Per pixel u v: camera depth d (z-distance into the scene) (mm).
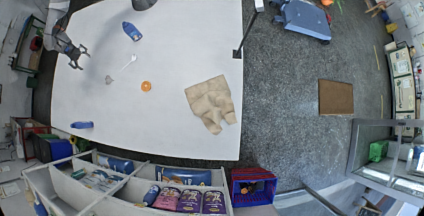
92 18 916
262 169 1444
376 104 1600
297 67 1629
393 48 1329
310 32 1523
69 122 847
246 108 1591
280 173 1535
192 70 877
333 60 1644
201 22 901
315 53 1647
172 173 1312
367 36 1707
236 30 898
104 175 1000
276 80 1615
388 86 1633
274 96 1602
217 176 1420
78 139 1279
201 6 912
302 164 1541
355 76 1632
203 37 893
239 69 879
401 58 1084
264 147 1560
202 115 834
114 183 912
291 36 1660
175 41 891
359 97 1607
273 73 1621
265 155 1553
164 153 841
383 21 1801
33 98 1572
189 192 988
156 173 1351
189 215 674
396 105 1387
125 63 881
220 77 865
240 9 911
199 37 893
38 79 1618
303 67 1630
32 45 1174
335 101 1594
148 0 858
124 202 673
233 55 873
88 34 903
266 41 1650
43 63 1644
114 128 849
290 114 1587
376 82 1632
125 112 857
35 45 1253
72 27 914
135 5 854
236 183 1354
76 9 1723
